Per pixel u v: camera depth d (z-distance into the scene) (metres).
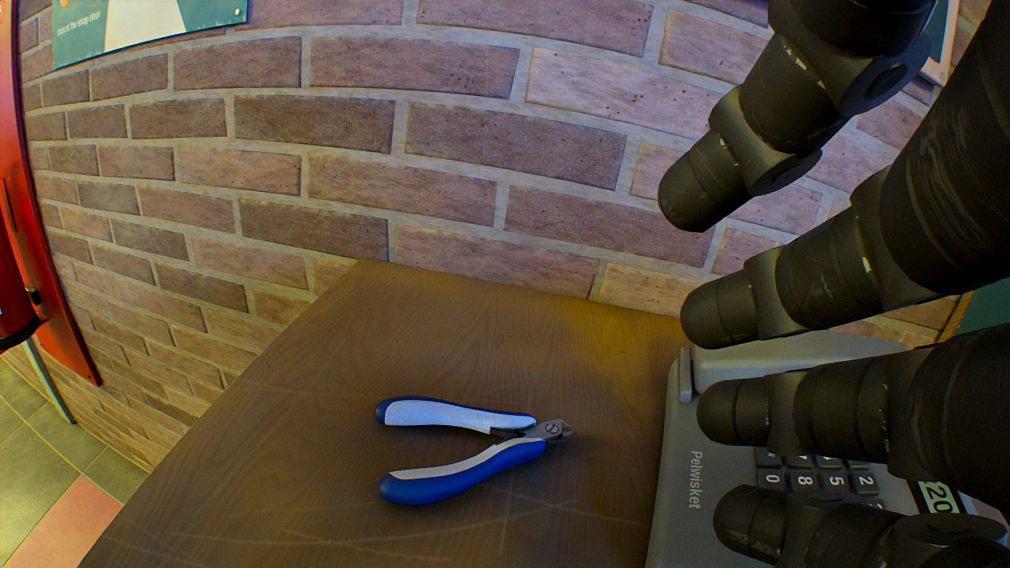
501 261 0.412
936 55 0.207
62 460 0.835
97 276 0.554
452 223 0.404
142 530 0.132
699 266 0.382
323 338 0.297
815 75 0.054
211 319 0.533
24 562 0.493
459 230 0.407
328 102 0.359
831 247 0.072
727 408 0.120
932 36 0.200
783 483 0.170
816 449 0.086
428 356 0.299
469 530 0.180
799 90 0.058
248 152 0.397
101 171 0.440
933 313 0.343
